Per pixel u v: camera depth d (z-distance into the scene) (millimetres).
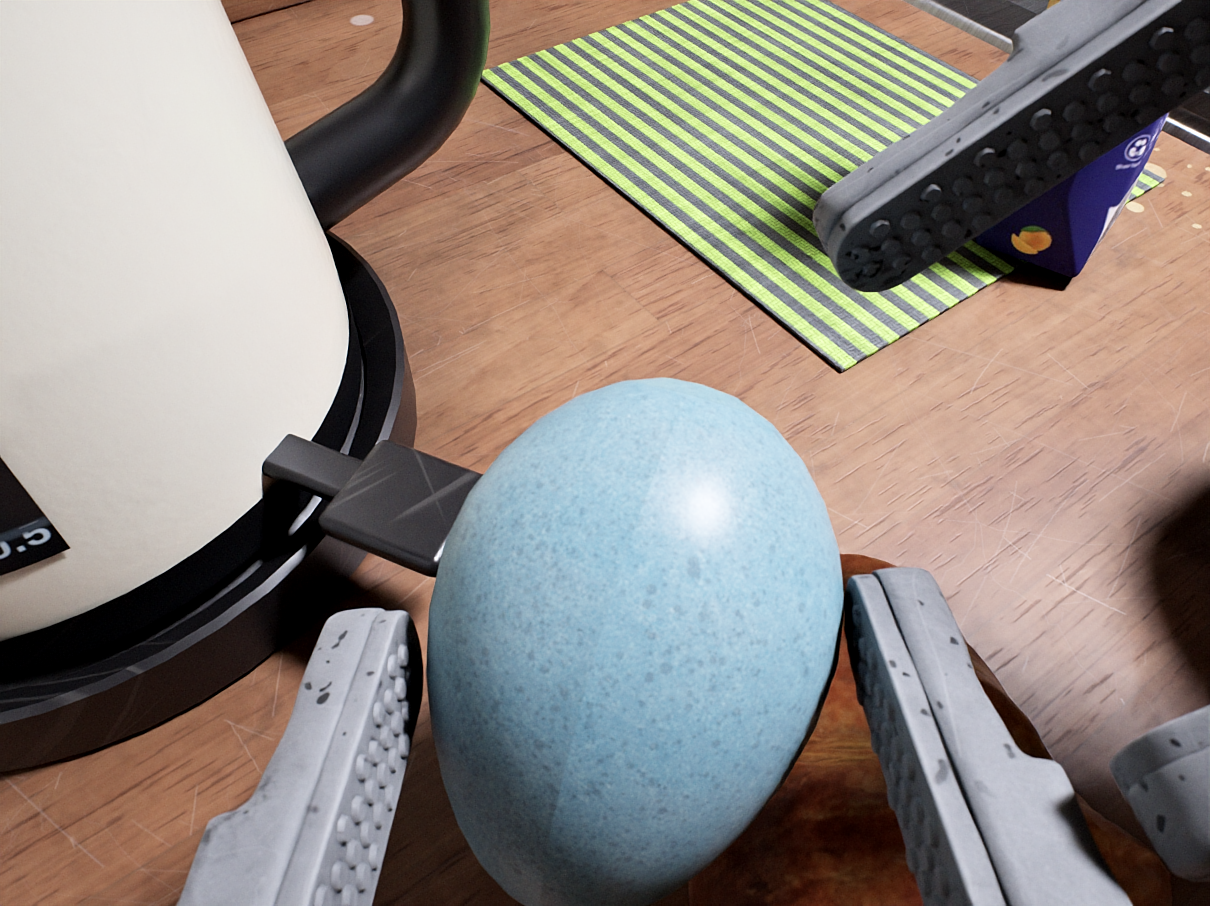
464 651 114
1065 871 83
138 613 188
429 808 188
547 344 276
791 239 306
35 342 145
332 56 386
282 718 200
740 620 107
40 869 180
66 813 187
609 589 106
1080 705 203
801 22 405
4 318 140
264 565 205
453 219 315
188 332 167
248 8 403
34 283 141
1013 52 127
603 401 123
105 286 150
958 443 252
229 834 96
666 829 111
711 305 287
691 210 316
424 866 181
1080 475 245
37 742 185
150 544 180
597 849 111
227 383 179
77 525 167
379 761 111
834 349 273
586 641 105
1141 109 126
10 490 155
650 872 115
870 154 339
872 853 139
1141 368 271
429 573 180
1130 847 142
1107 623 217
